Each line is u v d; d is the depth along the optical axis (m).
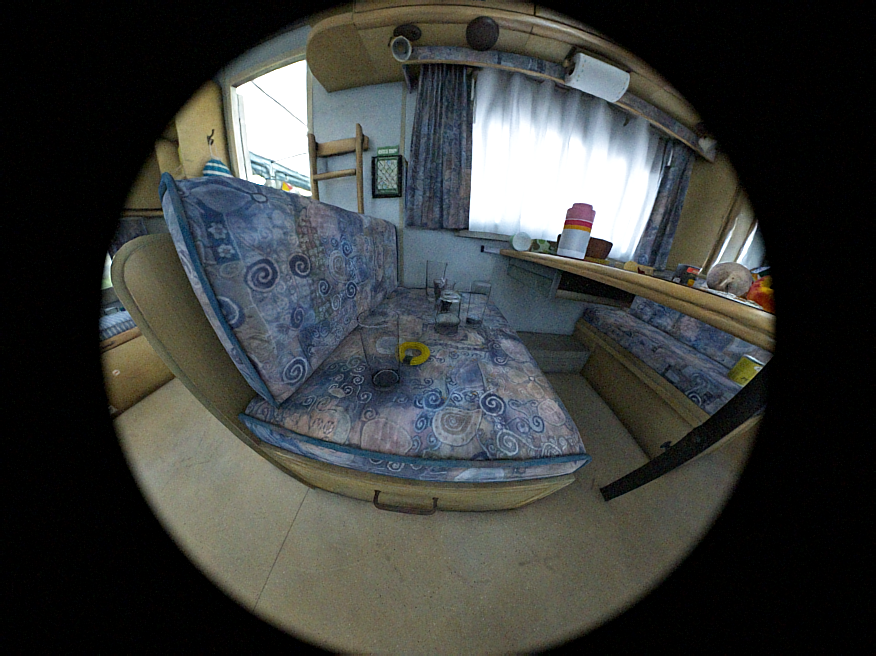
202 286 0.115
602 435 0.578
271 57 0.328
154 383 0.481
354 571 0.241
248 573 0.171
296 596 0.169
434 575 0.253
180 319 0.131
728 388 0.257
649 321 0.726
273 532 0.265
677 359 0.427
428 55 0.325
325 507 0.358
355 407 0.256
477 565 0.271
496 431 0.240
